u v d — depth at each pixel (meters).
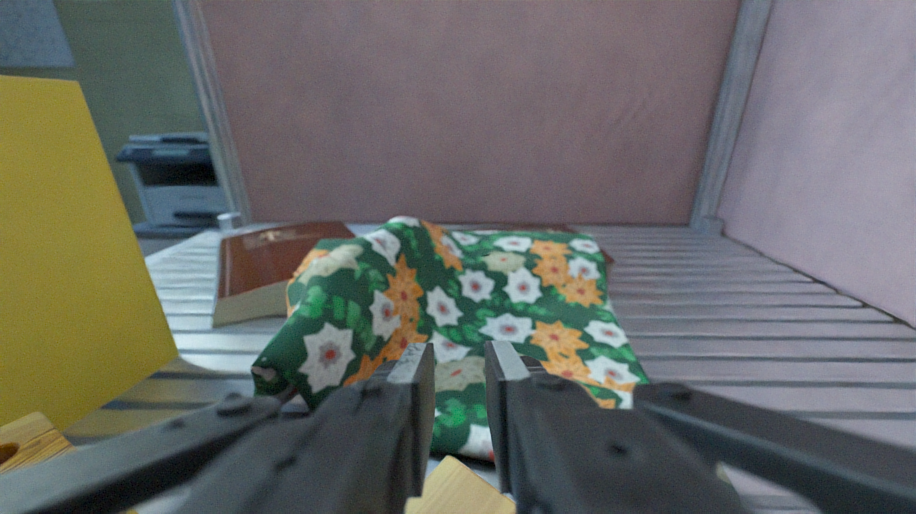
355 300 0.259
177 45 1.664
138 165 1.416
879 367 0.309
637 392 0.057
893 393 0.280
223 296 0.364
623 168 0.681
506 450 0.068
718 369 0.306
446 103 0.642
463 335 0.347
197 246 0.593
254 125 0.656
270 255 0.458
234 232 0.669
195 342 0.342
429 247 0.388
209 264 0.521
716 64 0.609
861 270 0.420
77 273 0.245
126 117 1.785
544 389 0.059
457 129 0.659
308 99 0.644
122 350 0.276
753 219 0.590
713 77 0.616
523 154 0.673
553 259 0.449
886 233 0.395
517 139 0.664
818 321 0.386
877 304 0.406
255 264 0.435
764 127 0.564
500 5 0.585
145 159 1.340
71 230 0.240
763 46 0.569
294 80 0.633
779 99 0.538
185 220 1.483
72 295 0.244
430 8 0.587
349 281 0.261
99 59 1.689
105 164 0.257
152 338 0.297
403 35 0.599
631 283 0.464
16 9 1.613
